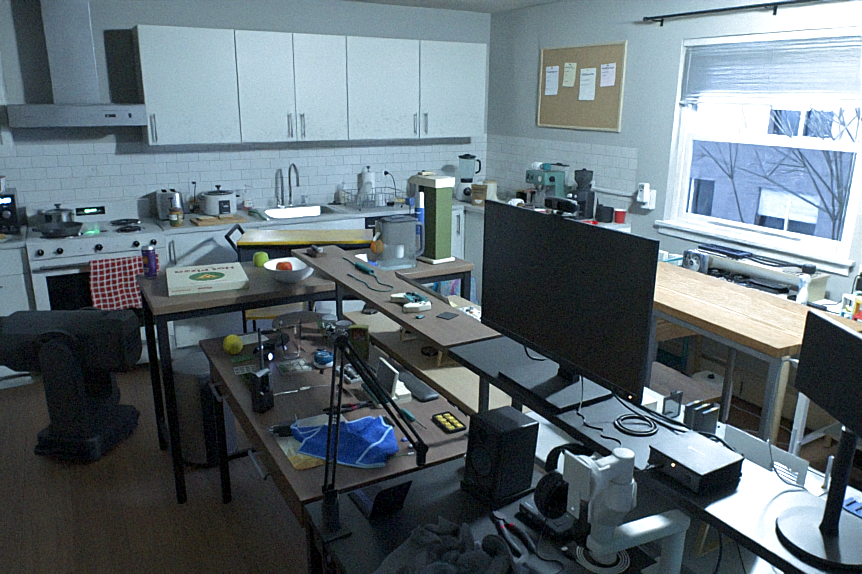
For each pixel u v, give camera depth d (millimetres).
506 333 1594
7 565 2472
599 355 1319
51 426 3093
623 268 1231
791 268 3415
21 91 4085
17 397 3853
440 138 5673
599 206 4590
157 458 3229
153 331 3130
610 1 4438
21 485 2984
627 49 4366
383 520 1561
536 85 5221
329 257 2672
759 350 2125
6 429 3482
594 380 1341
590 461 923
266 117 4566
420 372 2371
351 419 2050
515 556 1442
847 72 3206
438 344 1758
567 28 4832
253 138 4557
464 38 5550
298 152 5077
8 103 4066
